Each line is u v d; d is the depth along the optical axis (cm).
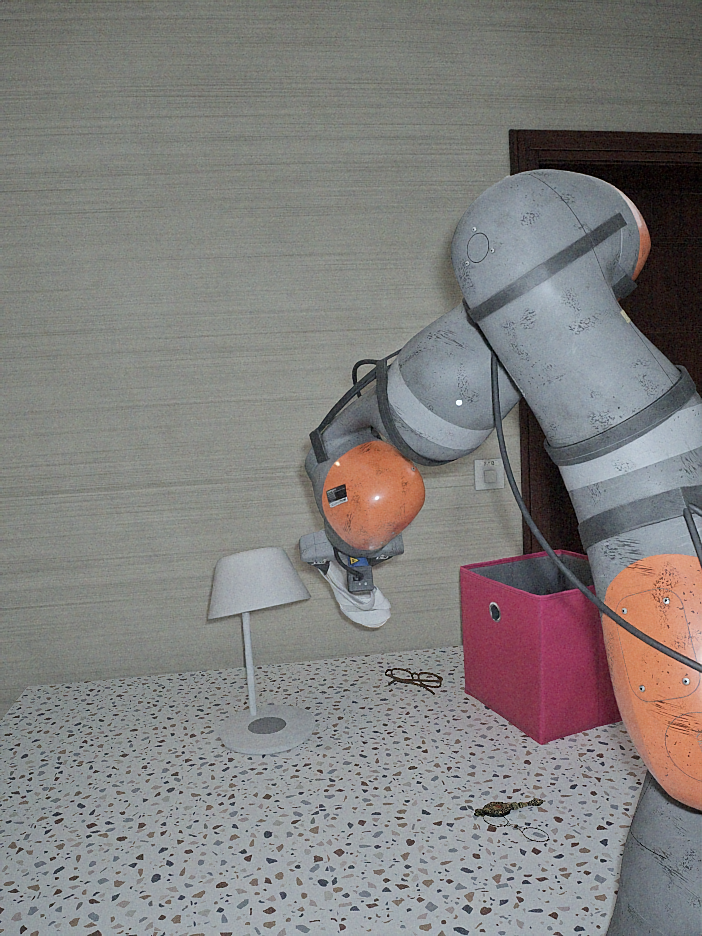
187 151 165.7
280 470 175.1
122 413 168.8
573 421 58.4
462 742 127.2
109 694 157.0
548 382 58.2
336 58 168.4
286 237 170.5
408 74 171.1
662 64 179.5
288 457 175.1
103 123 162.6
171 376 169.6
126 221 165.2
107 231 164.8
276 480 175.2
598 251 56.8
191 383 170.4
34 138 160.8
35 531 168.4
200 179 166.6
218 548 174.7
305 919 84.3
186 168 166.0
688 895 56.4
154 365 168.9
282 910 86.1
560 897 85.5
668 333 211.3
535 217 55.1
